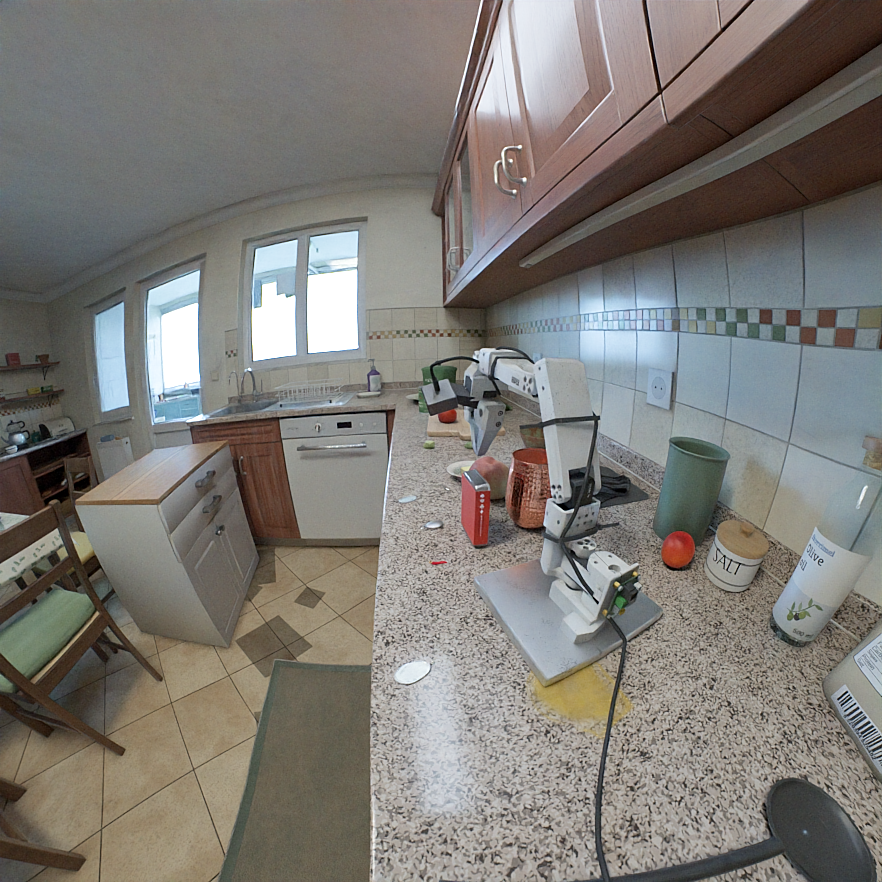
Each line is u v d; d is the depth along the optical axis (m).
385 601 0.351
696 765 0.101
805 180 0.117
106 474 1.920
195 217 1.451
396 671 0.251
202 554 1.061
